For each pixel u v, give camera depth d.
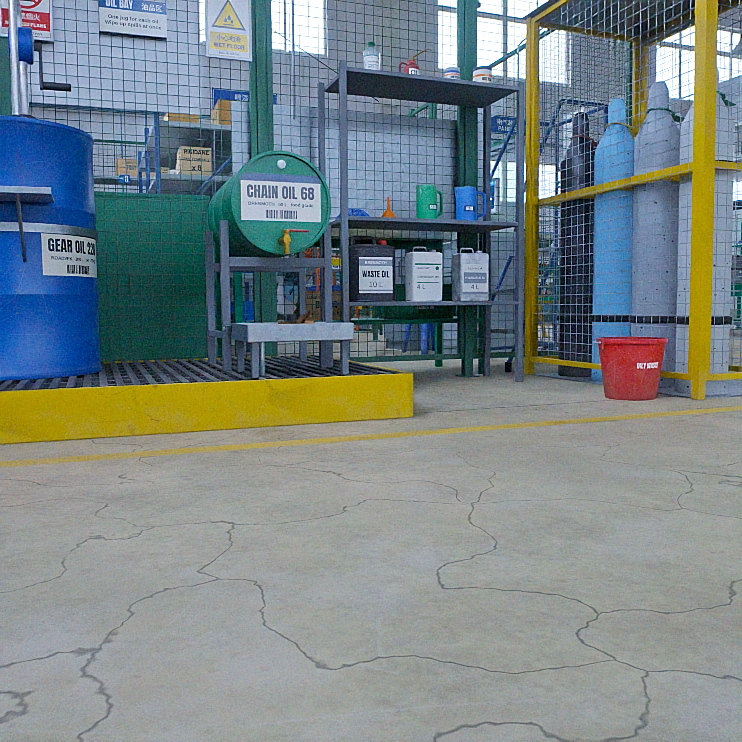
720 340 3.142
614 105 3.668
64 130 2.539
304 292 3.236
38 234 2.485
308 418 2.488
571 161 3.921
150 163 6.696
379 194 3.939
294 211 2.732
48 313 2.524
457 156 4.045
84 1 3.324
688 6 3.871
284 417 2.458
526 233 4.134
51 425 2.200
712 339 3.022
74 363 2.614
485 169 4.037
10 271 2.448
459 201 3.742
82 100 3.355
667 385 3.438
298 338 2.508
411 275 3.716
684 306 3.192
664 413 2.662
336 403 2.520
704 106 2.897
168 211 3.510
